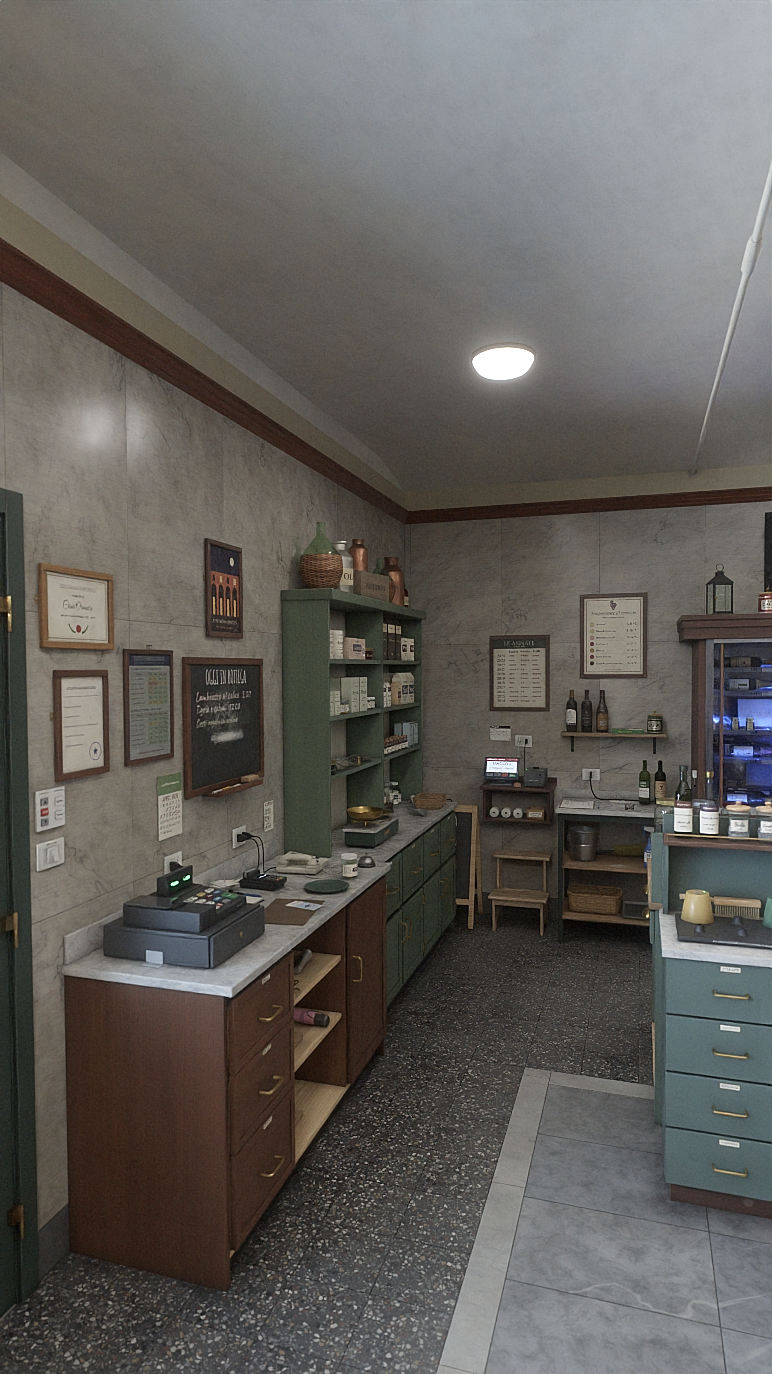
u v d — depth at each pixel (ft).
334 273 9.824
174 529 10.295
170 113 6.979
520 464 18.405
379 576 15.747
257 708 12.418
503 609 19.595
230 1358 7.110
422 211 8.503
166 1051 7.982
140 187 8.047
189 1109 7.923
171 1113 7.987
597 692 18.981
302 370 13.011
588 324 11.335
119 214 8.522
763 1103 8.656
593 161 7.680
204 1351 7.185
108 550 9.020
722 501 17.958
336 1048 11.019
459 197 8.254
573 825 19.249
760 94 6.794
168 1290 7.894
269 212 8.503
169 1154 8.010
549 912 19.489
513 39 6.182
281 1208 9.083
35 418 7.925
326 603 13.102
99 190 8.093
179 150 7.478
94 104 6.862
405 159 7.632
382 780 15.978
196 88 6.681
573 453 17.714
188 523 10.612
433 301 10.592
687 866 10.190
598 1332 7.362
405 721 18.832
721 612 16.326
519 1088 11.638
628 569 18.680
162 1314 7.605
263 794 12.751
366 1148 10.207
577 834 18.069
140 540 9.598
